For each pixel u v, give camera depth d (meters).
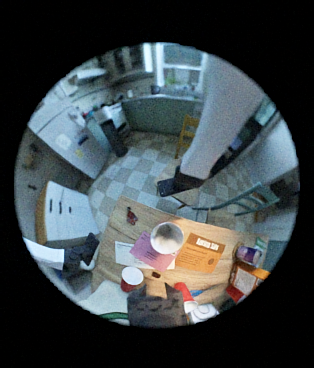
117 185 1.153
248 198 0.272
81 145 0.711
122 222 0.260
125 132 1.551
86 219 0.782
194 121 0.383
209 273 0.149
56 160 0.639
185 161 0.142
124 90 0.955
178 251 0.207
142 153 1.393
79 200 0.839
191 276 0.157
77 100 0.429
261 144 0.678
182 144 0.588
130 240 0.233
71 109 0.306
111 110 0.883
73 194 0.765
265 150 0.594
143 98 0.855
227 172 1.161
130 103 0.998
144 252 0.211
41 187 0.427
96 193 1.115
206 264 0.171
